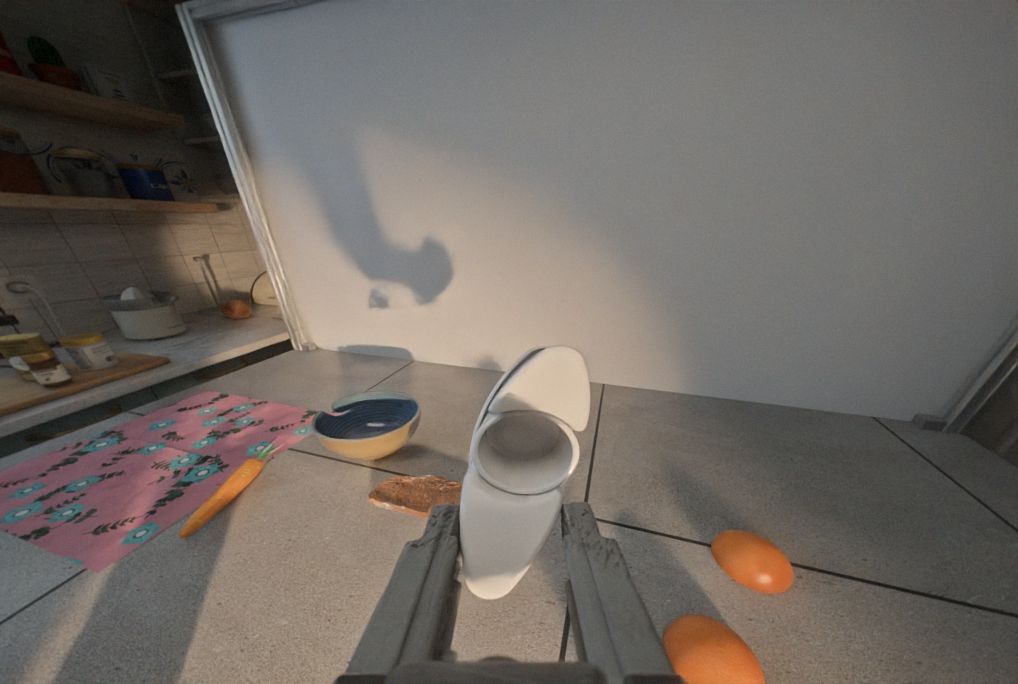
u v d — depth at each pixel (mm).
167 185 1187
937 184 496
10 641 309
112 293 1206
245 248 1618
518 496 144
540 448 195
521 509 135
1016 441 645
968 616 329
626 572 100
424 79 623
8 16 934
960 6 419
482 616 329
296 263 911
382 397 620
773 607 336
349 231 818
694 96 527
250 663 294
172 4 1134
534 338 807
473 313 824
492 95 604
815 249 573
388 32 605
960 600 343
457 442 592
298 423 648
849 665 292
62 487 490
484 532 128
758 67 493
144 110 1064
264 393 765
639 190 606
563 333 780
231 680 283
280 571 372
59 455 558
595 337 761
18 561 383
